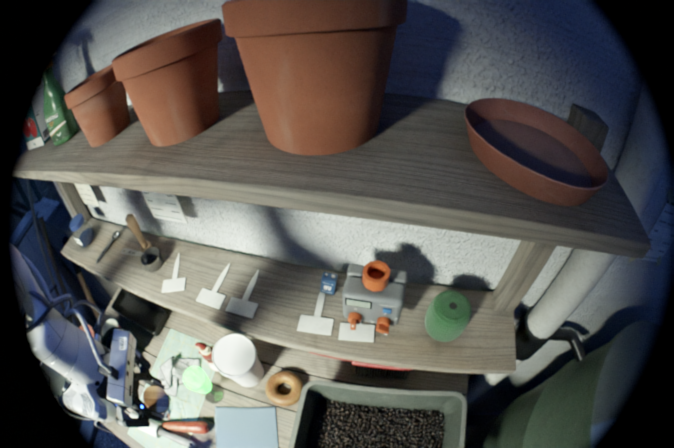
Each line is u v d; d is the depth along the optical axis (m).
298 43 0.172
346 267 0.619
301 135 0.235
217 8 0.306
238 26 0.168
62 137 0.355
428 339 0.501
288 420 0.682
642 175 0.236
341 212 0.224
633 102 0.239
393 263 0.580
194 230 0.656
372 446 0.607
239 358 0.682
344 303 0.470
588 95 0.271
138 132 0.323
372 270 0.465
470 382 0.832
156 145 0.286
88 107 0.267
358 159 0.243
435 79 0.333
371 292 0.454
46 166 0.311
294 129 0.231
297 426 0.582
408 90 0.352
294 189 0.219
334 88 0.203
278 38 0.171
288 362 0.807
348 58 0.187
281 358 0.816
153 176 0.244
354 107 0.222
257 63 0.194
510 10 0.241
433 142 0.262
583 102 0.281
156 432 0.565
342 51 0.181
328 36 0.170
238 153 0.258
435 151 0.252
